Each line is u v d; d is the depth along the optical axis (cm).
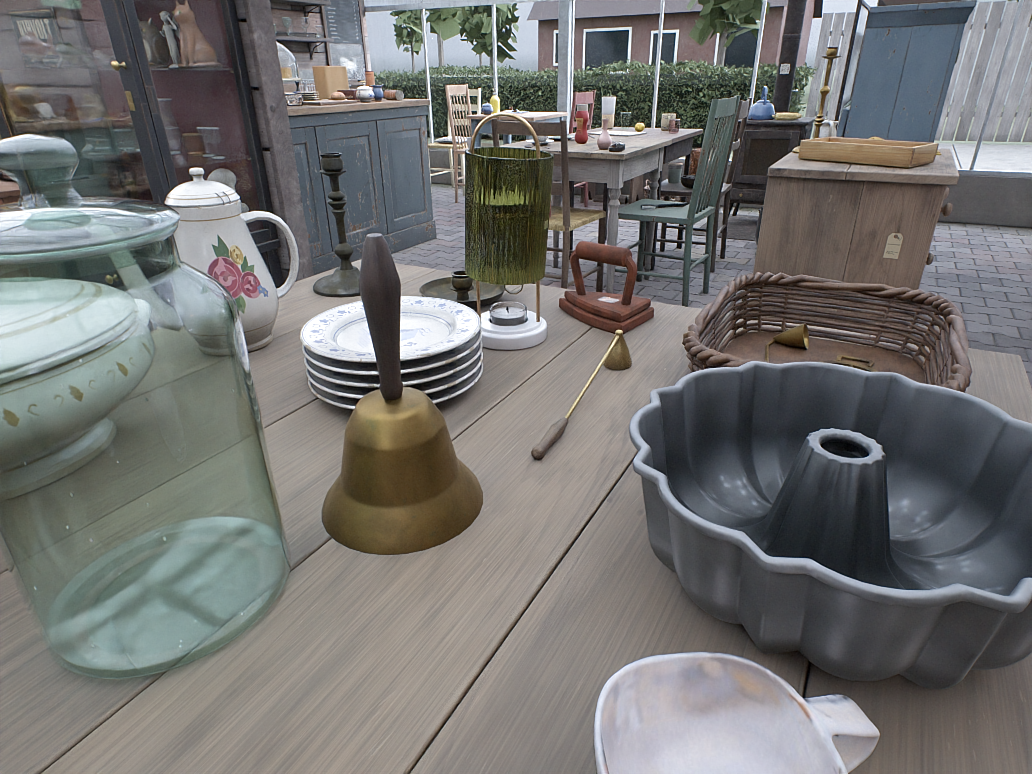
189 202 71.6
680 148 384.2
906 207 167.6
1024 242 433.5
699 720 32.1
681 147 385.6
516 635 39.5
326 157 94.2
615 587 43.0
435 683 36.5
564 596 42.3
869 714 34.5
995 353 76.9
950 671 32.0
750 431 53.3
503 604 41.8
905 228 169.5
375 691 36.1
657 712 31.8
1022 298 332.2
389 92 416.9
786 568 30.9
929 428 47.6
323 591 43.0
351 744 33.3
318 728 34.1
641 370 73.9
